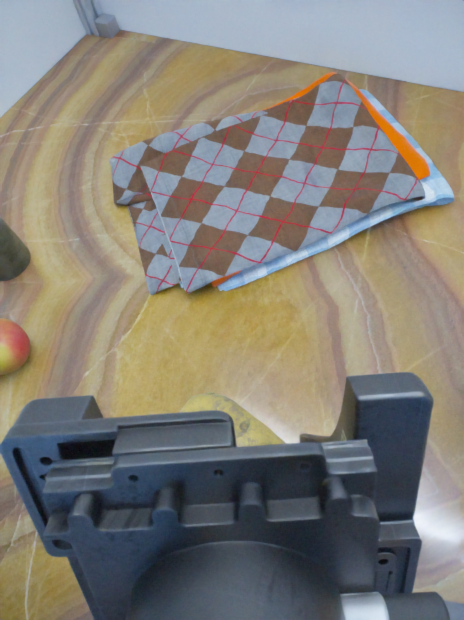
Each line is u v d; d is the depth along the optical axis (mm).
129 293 537
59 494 109
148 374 482
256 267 518
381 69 644
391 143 533
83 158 667
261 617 95
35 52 759
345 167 543
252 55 725
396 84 641
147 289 536
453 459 397
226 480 107
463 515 376
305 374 456
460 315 461
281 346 474
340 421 139
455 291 474
